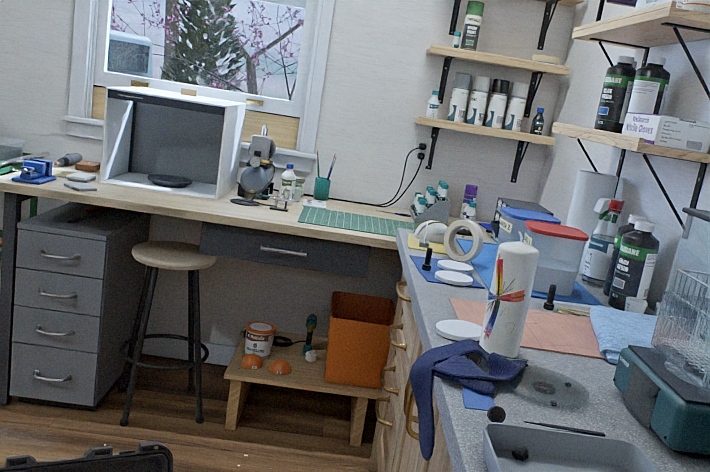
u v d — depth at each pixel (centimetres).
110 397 257.8
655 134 148.8
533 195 288.6
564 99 270.5
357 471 235.0
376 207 281.8
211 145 266.7
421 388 113.3
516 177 286.6
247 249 227.7
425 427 111.5
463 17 272.8
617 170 206.1
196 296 242.6
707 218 96.6
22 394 238.8
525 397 103.7
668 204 171.7
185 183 250.9
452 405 96.9
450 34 273.7
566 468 83.9
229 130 246.2
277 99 281.0
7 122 277.7
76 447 222.5
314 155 280.0
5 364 236.1
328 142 282.2
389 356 224.2
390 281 295.6
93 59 274.7
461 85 268.1
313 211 249.5
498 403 100.0
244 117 282.9
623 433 96.8
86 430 233.3
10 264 228.5
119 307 253.2
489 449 79.8
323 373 255.4
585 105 244.7
